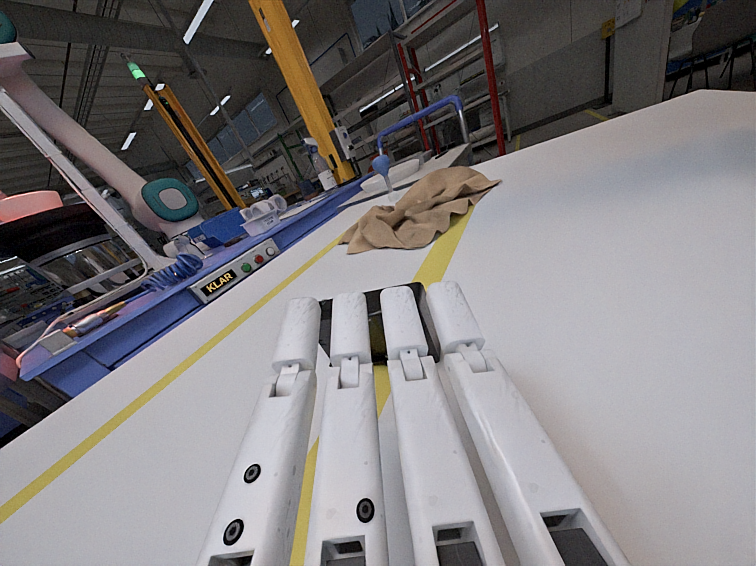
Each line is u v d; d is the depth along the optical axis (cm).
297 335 8.6
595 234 19.7
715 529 6.9
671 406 9.3
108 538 14.1
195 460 16.3
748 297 11.5
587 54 436.0
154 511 14.3
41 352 54.9
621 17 294.7
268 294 39.7
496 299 17.9
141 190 110.4
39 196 70.6
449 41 502.8
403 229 39.1
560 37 438.2
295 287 37.4
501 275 20.0
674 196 19.9
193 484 14.8
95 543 14.1
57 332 46.0
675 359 10.5
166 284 59.6
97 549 13.8
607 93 446.4
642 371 10.6
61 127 106.0
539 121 512.5
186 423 20.0
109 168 116.3
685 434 8.6
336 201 112.1
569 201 26.1
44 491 19.9
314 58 630.0
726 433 8.3
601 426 9.6
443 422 5.9
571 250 19.2
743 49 371.5
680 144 27.0
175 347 36.0
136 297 56.2
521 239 23.5
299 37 617.8
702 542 6.8
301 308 9.5
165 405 23.6
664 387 9.9
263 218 86.4
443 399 6.5
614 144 35.0
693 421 8.8
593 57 435.0
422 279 24.4
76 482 19.3
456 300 9.2
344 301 9.6
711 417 8.7
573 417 10.2
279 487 5.1
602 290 14.9
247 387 20.8
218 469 15.0
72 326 51.8
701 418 8.8
